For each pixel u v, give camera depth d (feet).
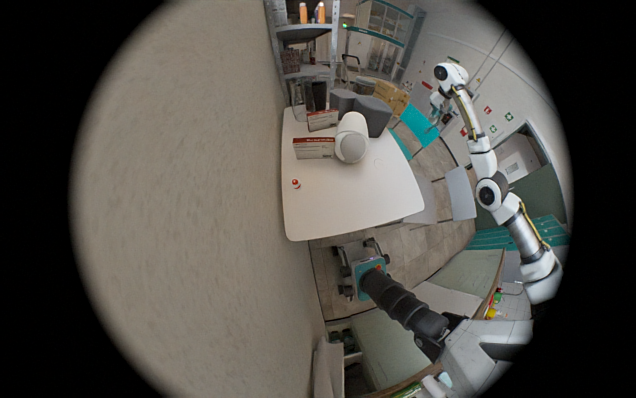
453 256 2.750
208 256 0.245
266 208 0.890
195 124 0.195
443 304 0.972
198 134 0.225
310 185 1.233
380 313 2.057
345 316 2.471
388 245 3.227
